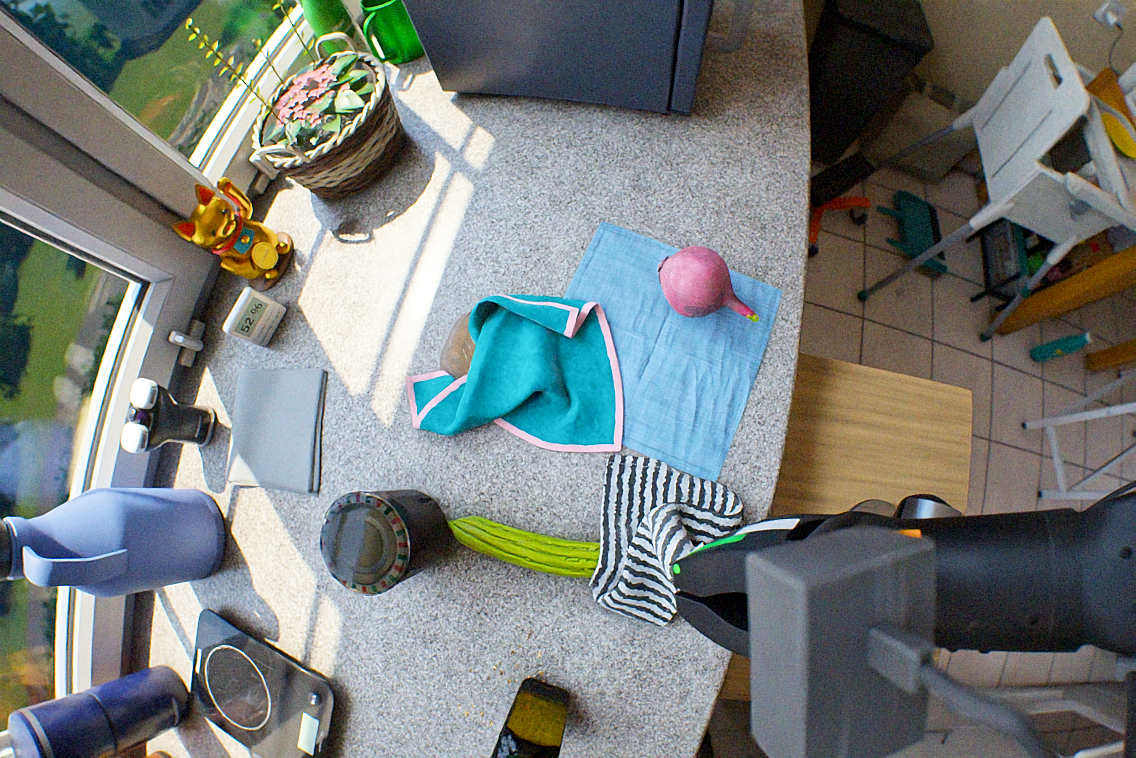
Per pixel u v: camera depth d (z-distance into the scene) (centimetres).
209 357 51.1
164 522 36.7
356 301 49.8
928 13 85.1
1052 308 92.2
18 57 18.2
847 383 51.0
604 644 39.0
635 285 46.3
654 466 41.4
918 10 79.8
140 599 44.7
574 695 38.1
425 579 42.1
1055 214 66.7
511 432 44.2
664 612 36.9
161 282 44.1
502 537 39.3
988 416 114.4
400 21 51.6
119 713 30.4
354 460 45.6
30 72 19.9
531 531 42.2
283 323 50.5
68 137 26.4
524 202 50.1
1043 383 113.1
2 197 22.0
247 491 46.3
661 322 45.2
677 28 36.7
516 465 43.7
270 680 39.1
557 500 42.6
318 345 49.2
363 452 45.7
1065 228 68.2
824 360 52.0
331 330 49.4
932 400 49.0
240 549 44.8
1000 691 82.3
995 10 72.0
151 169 37.4
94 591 28.4
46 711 23.1
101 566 26.9
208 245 41.2
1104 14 50.1
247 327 45.6
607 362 44.6
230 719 38.3
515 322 46.0
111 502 31.8
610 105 52.3
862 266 130.6
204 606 43.7
